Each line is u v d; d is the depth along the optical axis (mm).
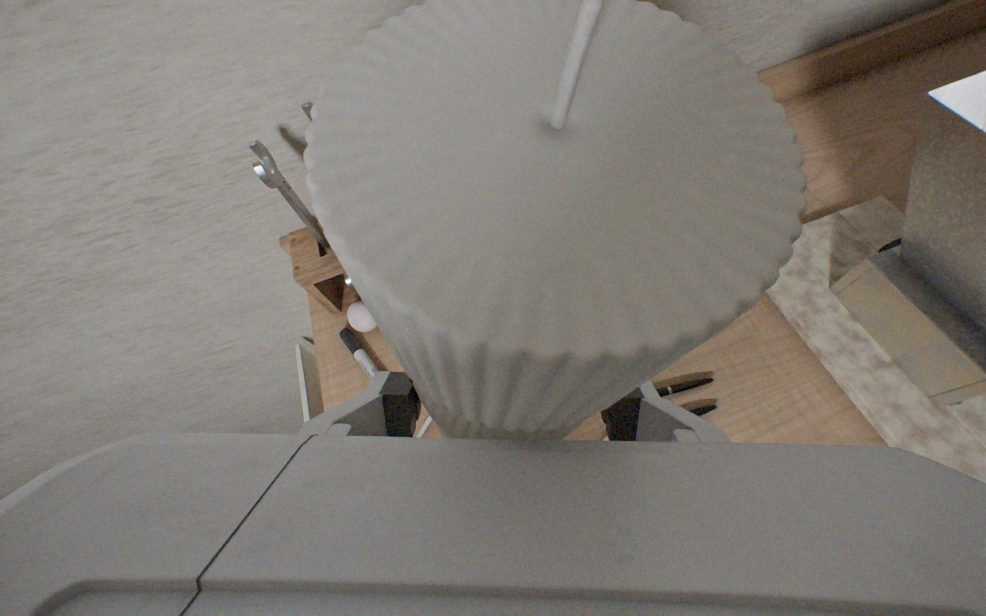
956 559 75
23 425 832
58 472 91
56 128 437
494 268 50
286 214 618
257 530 79
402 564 73
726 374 543
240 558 74
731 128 62
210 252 629
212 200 559
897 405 488
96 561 75
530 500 86
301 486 89
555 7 73
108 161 477
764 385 531
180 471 93
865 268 500
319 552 75
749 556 74
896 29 699
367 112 60
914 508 84
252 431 1211
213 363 868
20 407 784
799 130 715
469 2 72
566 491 88
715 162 59
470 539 77
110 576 72
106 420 912
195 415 1023
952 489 89
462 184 56
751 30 624
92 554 76
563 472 93
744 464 95
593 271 51
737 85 66
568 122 61
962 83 333
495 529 79
